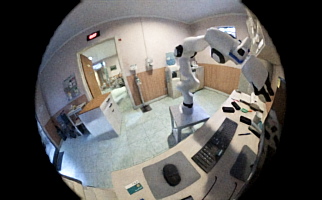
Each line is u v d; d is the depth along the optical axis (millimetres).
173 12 1171
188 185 166
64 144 722
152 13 1170
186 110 806
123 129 1509
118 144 1152
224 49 165
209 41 198
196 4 654
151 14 1215
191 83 661
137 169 267
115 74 6467
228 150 242
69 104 1070
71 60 786
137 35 1444
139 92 2082
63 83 804
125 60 1592
